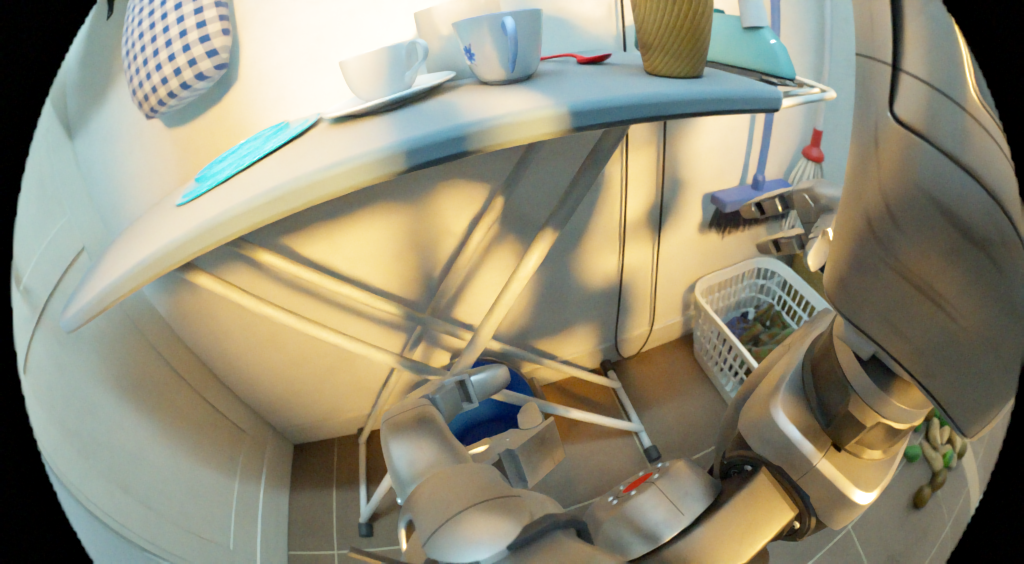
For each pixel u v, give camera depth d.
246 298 0.356
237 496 0.608
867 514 0.478
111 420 0.308
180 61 0.236
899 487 0.471
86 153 0.264
